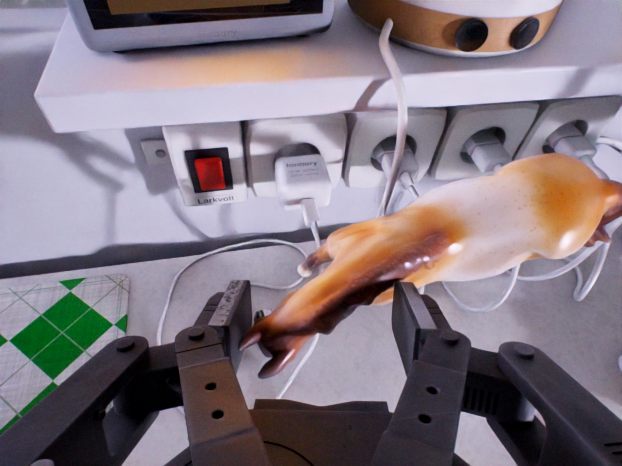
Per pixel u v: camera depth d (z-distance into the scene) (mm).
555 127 346
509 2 174
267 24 186
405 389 85
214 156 296
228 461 65
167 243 414
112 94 165
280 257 409
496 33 184
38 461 73
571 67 201
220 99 176
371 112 301
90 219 365
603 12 247
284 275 396
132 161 324
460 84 195
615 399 337
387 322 370
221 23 180
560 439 84
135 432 105
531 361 102
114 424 107
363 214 440
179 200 369
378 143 321
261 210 402
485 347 360
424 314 127
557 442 85
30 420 83
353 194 410
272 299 378
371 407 89
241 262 402
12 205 335
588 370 352
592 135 364
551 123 341
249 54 189
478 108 314
